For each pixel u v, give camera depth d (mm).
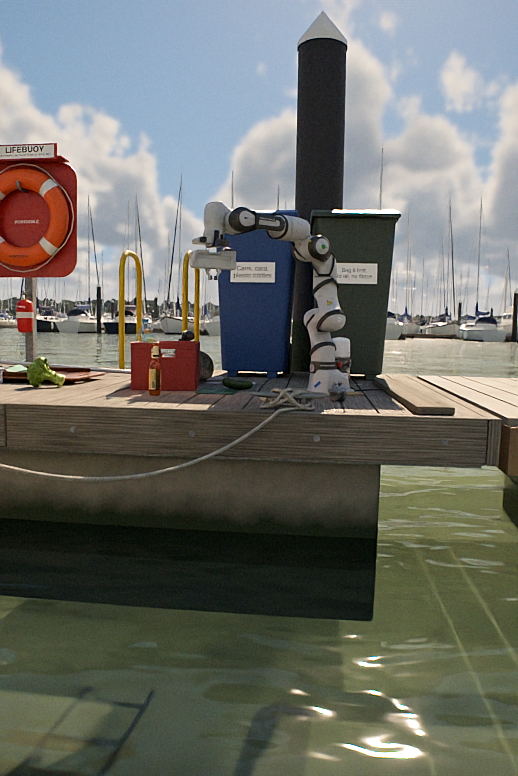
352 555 2285
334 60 3937
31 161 3939
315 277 2699
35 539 2405
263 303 3474
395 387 2792
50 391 2628
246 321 3503
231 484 2302
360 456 2102
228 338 3532
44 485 2377
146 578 2375
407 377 3789
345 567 2292
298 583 2317
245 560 2328
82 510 2372
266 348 3512
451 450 2069
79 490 2364
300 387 3013
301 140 4050
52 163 3965
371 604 2300
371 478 2247
